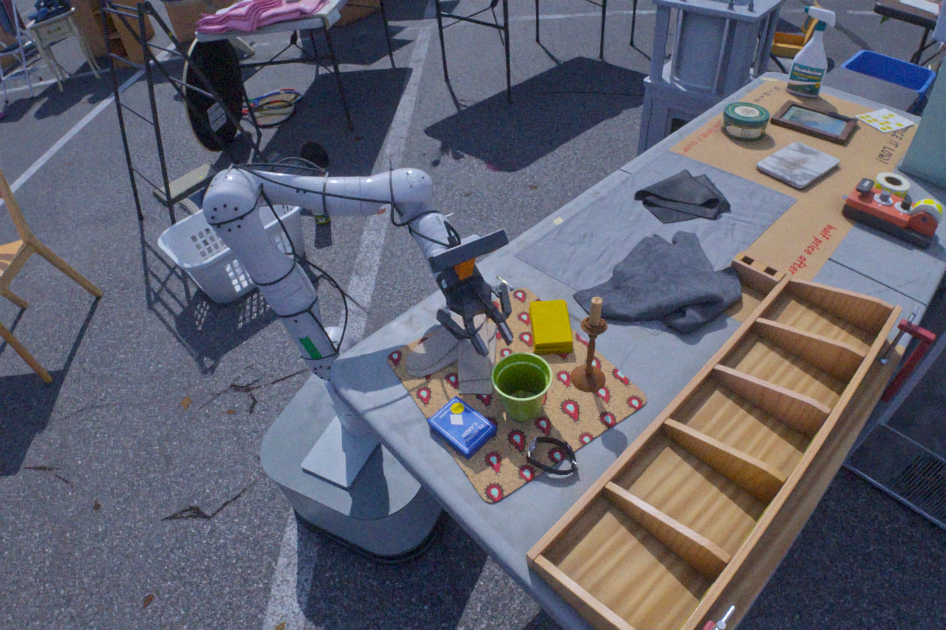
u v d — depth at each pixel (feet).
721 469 2.471
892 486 4.545
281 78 13.467
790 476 2.196
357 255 7.924
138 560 4.864
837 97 5.253
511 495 2.562
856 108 5.061
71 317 7.515
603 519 2.399
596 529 2.369
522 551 2.369
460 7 16.538
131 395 6.358
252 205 2.916
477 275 2.944
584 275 3.616
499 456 2.704
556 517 2.467
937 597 3.956
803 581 4.254
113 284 7.976
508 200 8.606
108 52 7.623
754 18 6.189
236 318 7.177
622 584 2.191
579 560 2.280
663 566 2.225
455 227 8.212
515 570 2.322
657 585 2.172
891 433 4.292
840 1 15.257
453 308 2.916
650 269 3.429
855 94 5.742
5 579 4.726
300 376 6.361
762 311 3.073
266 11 8.726
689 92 7.346
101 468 5.634
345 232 8.363
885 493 4.691
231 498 5.291
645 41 13.204
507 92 11.034
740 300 3.333
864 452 4.613
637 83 11.392
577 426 2.789
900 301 3.203
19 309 7.778
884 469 4.528
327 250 8.073
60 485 5.502
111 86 14.879
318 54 14.520
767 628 4.035
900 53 12.120
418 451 2.775
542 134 10.068
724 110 4.743
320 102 12.073
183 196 9.598
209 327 7.098
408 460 2.750
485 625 4.294
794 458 2.508
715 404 2.771
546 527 2.437
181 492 5.372
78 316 7.516
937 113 3.770
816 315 3.136
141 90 14.209
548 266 3.712
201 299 7.524
